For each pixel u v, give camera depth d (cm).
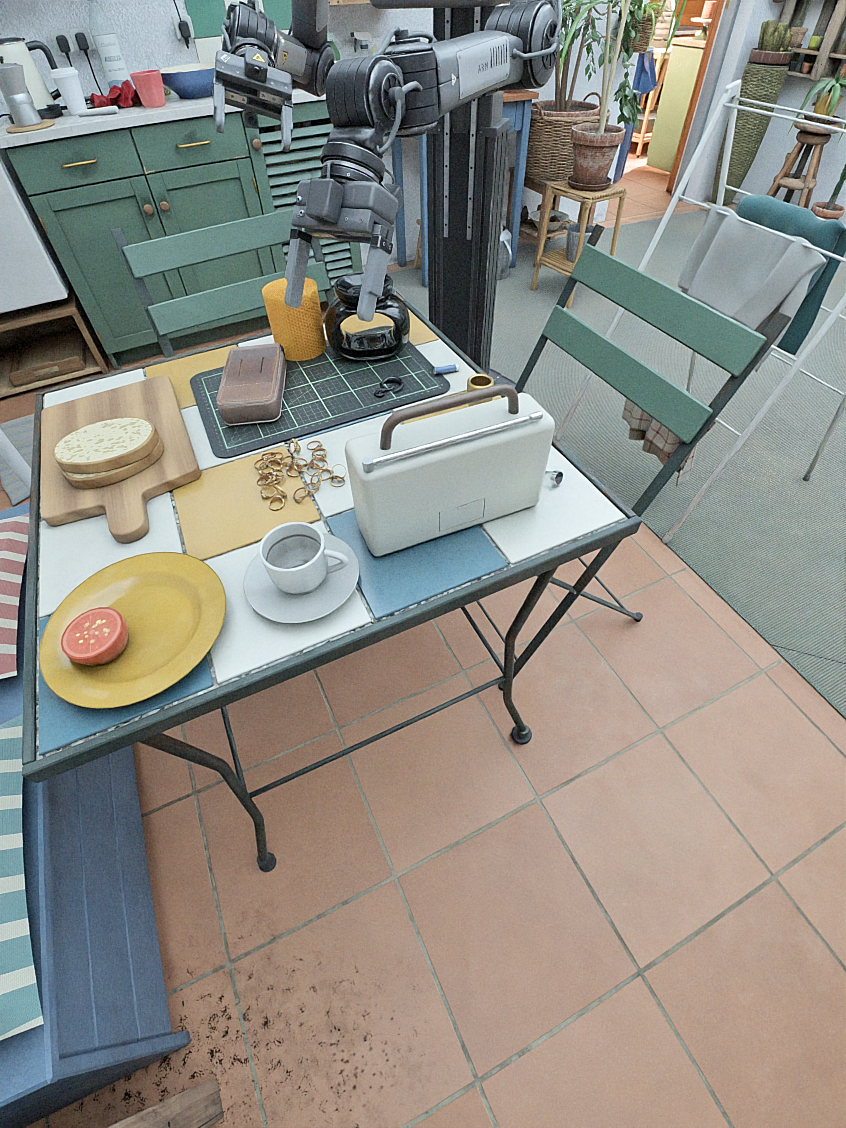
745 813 103.1
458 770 110.8
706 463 171.8
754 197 127.7
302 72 98.7
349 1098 78.1
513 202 256.2
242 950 91.1
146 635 50.0
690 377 189.1
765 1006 83.3
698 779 107.9
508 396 49.8
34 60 176.9
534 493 57.8
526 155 240.4
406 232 280.3
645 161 423.2
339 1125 76.1
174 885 98.0
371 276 54.4
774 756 110.1
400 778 110.1
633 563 145.8
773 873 96.0
